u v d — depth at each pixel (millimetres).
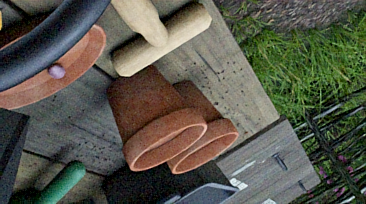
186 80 989
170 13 777
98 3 418
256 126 1460
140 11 661
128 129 819
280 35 3951
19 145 148
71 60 710
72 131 907
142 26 687
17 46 403
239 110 1280
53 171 995
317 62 4682
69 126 887
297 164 2468
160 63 882
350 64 4966
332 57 4569
